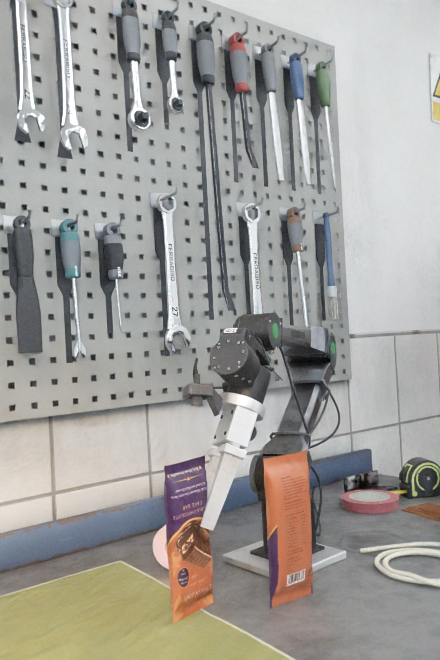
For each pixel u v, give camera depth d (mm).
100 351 1165
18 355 1071
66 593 923
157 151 1260
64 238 1091
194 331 1325
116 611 852
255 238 1370
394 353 1732
